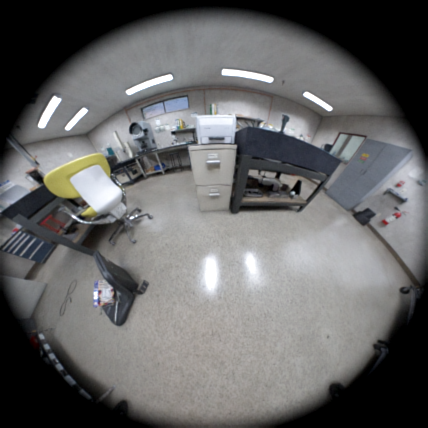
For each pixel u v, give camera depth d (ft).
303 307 1.058
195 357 0.649
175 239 2.639
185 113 4.655
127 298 1.208
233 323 1.137
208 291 1.646
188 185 5.344
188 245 2.492
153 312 1.224
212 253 2.308
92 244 2.322
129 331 0.796
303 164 1.532
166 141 6.573
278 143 1.265
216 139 1.818
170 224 3.083
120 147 4.967
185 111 4.508
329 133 3.152
